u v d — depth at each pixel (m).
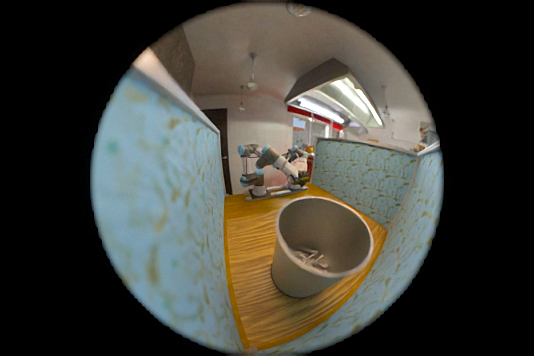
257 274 0.298
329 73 0.538
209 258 0.201
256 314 0.142
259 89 1.521
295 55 0.583
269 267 0.330
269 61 0.734
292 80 1.147
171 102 0.093
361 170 0.601
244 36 0.322
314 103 1.491
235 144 2.100
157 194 0.083
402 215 0.212
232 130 1.966
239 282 0.257
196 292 0.078
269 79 1.170
